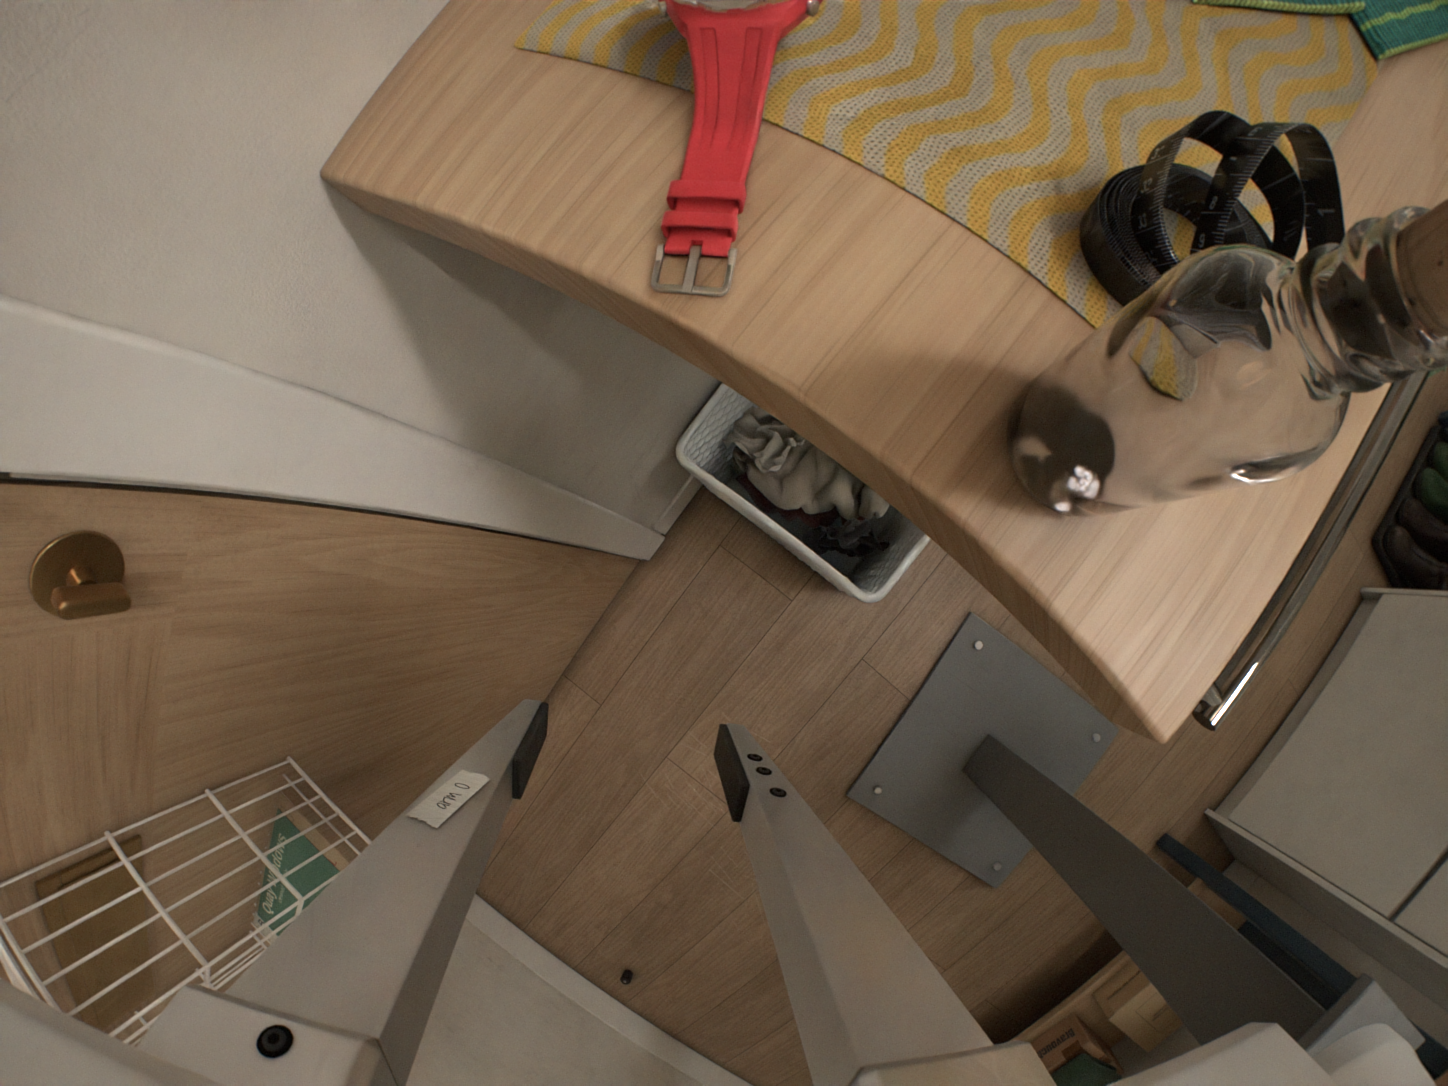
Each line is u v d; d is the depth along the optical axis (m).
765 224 0.102
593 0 0.082
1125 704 0.117
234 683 0.286
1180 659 0.106
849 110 0.085
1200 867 0.773
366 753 0.541
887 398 0.110
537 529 0.525
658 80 0.091
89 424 0.107
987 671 0.935
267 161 0.099
